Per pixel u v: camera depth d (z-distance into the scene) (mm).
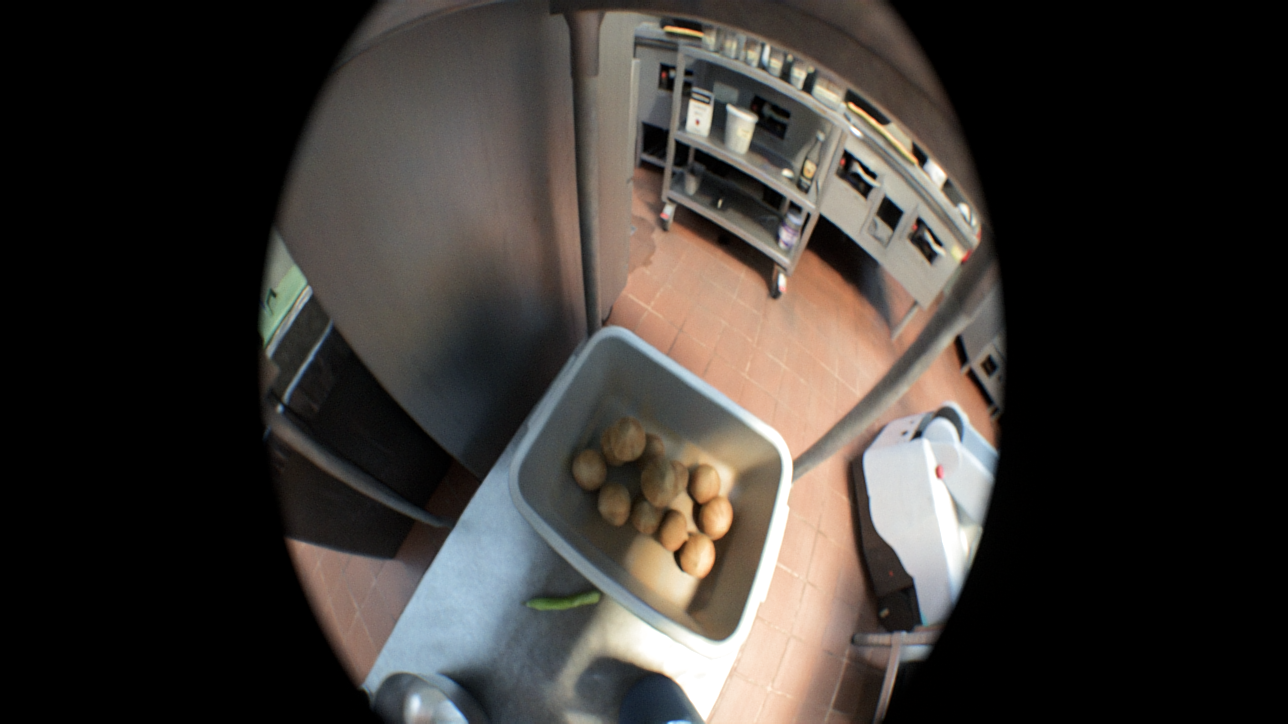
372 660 358
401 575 543
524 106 326
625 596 337
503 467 554
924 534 399
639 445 489
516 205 410
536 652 378
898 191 785
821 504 763
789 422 919
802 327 1161
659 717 232
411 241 260
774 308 1202
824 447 424
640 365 568
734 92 1091
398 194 217
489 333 473
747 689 490
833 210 1109
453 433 461
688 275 1250
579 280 698
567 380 502
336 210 148
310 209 116
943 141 90
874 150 783
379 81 132
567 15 236
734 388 977
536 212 461
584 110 340
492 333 480
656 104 1380
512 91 294
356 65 99
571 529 474
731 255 1363
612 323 1081
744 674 515
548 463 502
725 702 476
